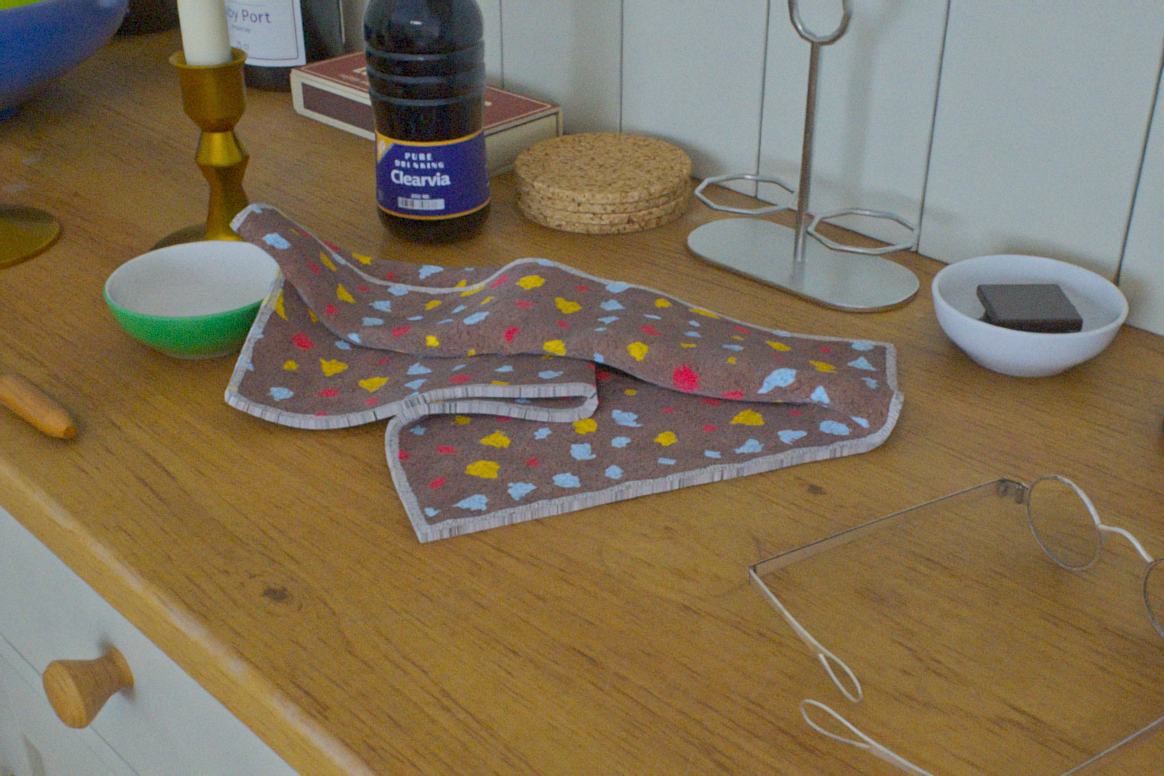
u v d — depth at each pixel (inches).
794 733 16.81
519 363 23.65
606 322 23.96
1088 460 22.10
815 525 20.57
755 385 22.63
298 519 20.72
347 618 18.71
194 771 22.92
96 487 21.48
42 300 27.18
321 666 17.88
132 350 25.38
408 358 24.68
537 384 22.72
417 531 20.28
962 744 16.64
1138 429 22.92
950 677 17.68
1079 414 23.34
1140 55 24.16
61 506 21.04
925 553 19.96
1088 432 22.84
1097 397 23.83
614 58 33.28
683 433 22.51
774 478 21.66
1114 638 18.33
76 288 27.65
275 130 35.81
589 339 23.21
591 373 23.25
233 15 37.78
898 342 25.60
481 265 28.57
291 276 24.77
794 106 29.93
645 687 17.52
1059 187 26.15
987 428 22.95
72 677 22.69
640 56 32.65
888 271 27.91
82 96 38.27
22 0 33.83
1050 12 25.05
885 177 28.89
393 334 24.45
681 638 18.34
